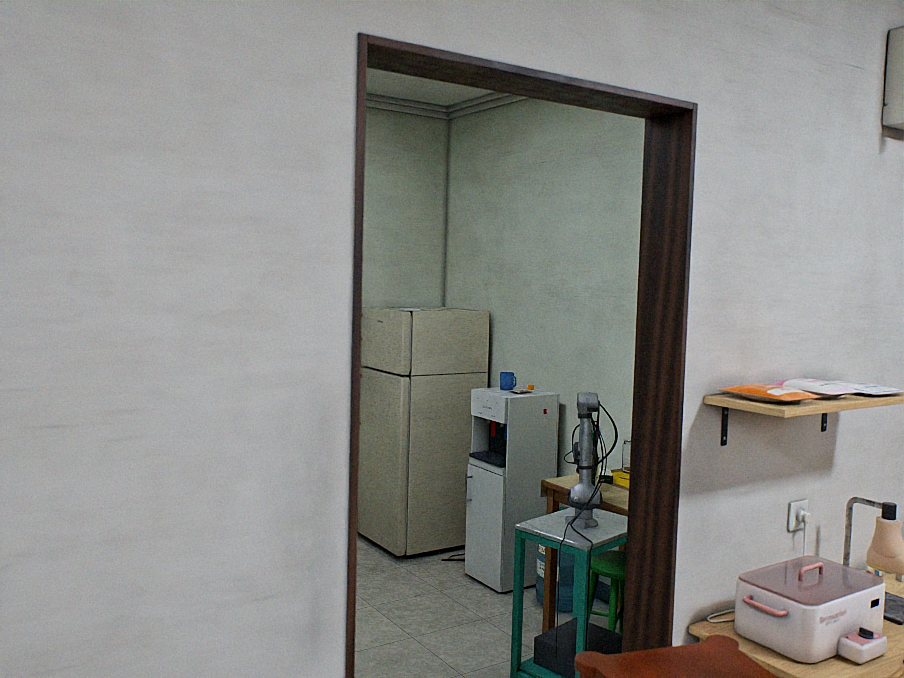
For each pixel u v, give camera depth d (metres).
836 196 2.371
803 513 2.349
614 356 4.068
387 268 5.135
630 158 3.958
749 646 2.016
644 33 1.900
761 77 2.145
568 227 4.344
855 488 2.539
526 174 4.640
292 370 1.476
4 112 1.197
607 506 3.310
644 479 2.153
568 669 2.895
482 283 5.019
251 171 1.408
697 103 2.008
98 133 1.269
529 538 2.915
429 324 4.626
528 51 1.718
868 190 2.460
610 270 4.083
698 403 2.100
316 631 1.541
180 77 1.331
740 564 2.246
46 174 1.234
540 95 1.894
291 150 1.445
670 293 2.070
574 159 4.297
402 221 5.170
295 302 1.470
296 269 1.466
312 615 1.534
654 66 1.925
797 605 1.928
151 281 1.329
